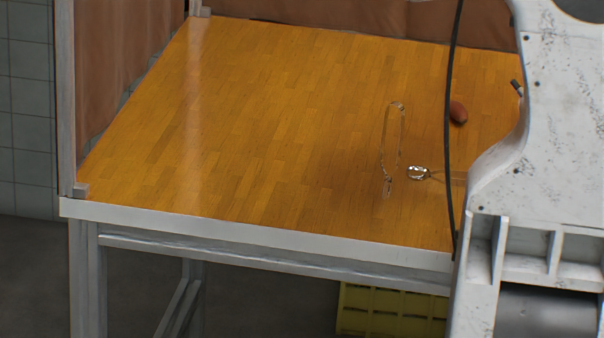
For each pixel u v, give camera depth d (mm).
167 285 3136
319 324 3036
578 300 1392
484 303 1370
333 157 2036
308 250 1838
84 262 1935
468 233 1353
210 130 2090
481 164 1399
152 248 1891
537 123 1318
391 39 2496
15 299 3037
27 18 3111
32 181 3319
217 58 2353
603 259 1390
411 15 2487
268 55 2382
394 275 1857
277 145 2059
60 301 3043
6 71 3184
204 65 2320
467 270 1394
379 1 2477
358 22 2510
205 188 1917
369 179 1980
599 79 1295
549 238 1407
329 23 2514
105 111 2056
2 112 3239
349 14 2506
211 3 2538
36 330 2934
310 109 2188
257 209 1873
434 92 2288
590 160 1325
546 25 1282
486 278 1379
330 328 3024
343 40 2474
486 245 1461
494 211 1356
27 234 3297
